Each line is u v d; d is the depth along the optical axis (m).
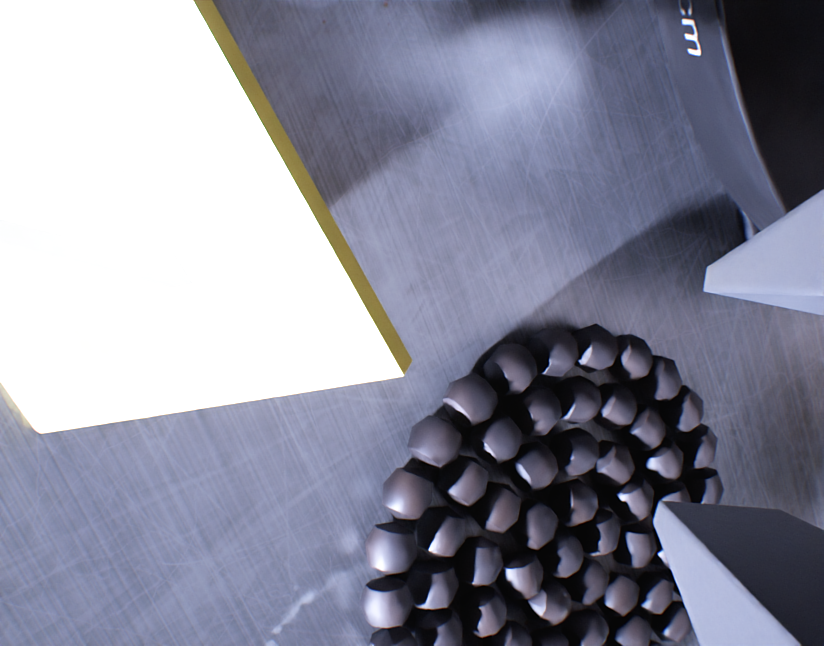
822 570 0.073
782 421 0.490
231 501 0.358
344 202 0.365
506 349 0.393
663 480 0.438
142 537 0.344
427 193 0.380
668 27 0.386
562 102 0.404
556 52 0.400
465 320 0.395
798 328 0.487
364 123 0.365
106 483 0.336
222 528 0.358
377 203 0.371
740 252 0.074
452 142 0.383
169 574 0.350
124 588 0.343
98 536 0.337
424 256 0.383
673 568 0.076
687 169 0.440
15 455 0.320
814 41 0.434
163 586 0.350
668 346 0.447
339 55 0.357
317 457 0.372
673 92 0.431
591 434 0.432
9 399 0.318
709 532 0.076
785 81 0.427
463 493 0.386
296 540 0.372
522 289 0.406
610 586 0.434
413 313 0.384
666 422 0.441
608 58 0.413
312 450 0.371
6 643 0.326
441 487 0.389
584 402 0.407
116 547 0.340
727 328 0.464
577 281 0.419
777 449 0.491
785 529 0.080
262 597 0.368
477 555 0.394
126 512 0.340
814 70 0.435
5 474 0.320
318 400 0.370
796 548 0.076
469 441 0.403
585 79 0.408
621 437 0.441
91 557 0.336
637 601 0.436
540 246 0.408
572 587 0.423
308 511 0.373
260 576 0.367
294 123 0.352
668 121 0.432
